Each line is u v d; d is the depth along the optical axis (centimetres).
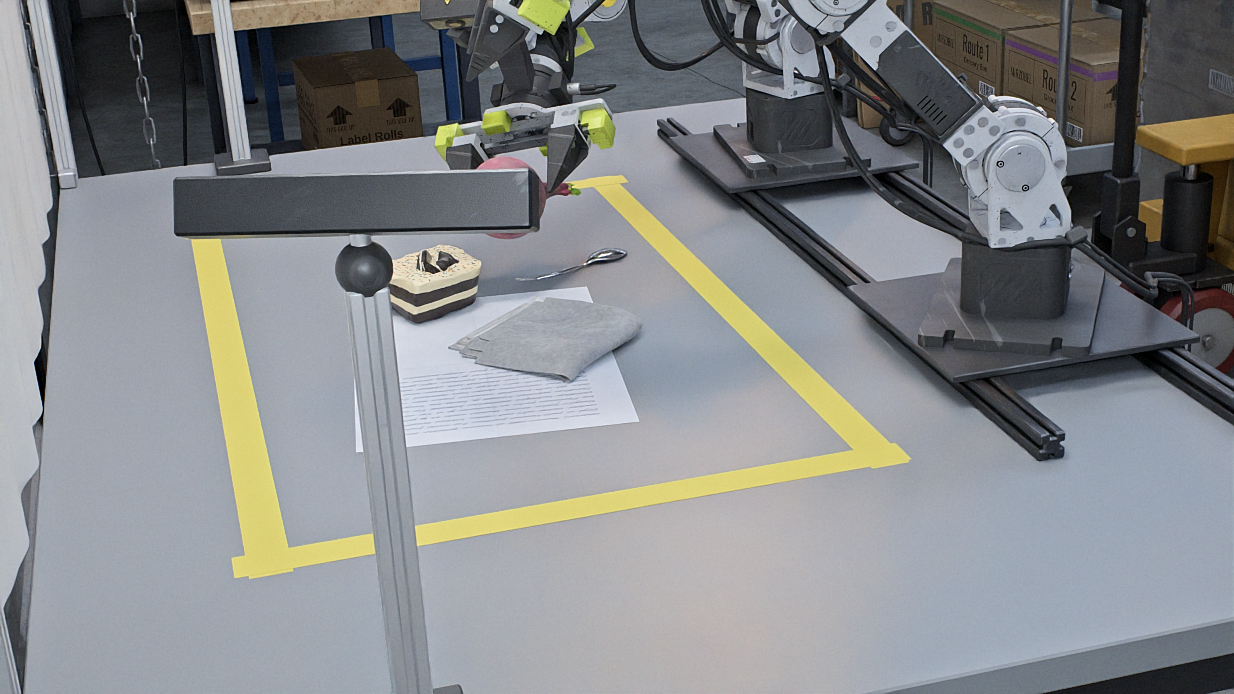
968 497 115.6
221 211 81.1
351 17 295.2
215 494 121.9
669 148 196.7
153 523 118.3
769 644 100.3
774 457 122.7
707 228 170.0
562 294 155.0
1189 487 115.3
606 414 130.8
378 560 88.1
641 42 166.2
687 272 158.6
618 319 144.6
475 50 124.5
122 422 134.2
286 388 138.7
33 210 165.1
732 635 101.4
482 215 79.8
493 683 98.0
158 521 118.5
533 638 102.2
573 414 131.1
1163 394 129.0
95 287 163.3
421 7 152.3
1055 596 103.5
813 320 146.2
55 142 194.0
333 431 130.6
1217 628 100.2
